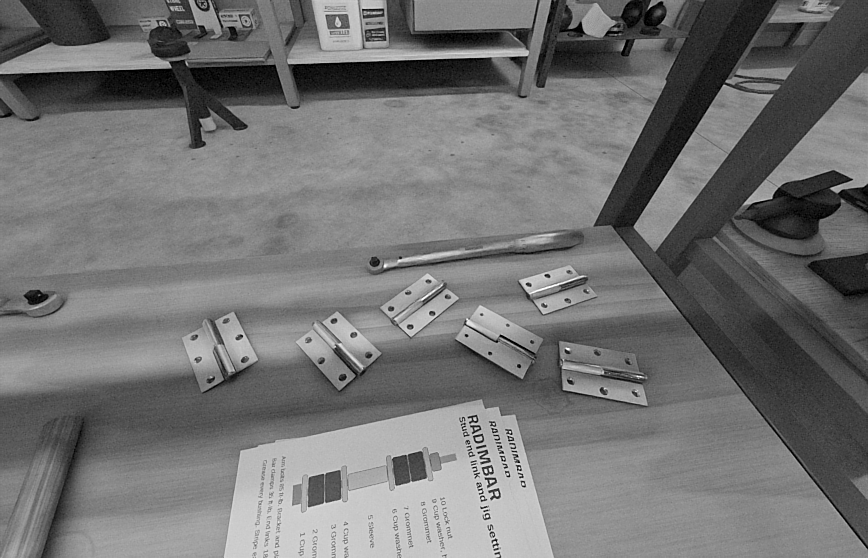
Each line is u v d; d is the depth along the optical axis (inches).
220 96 62.17
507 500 13.00
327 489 13.19
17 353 17.27
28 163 45.56
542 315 19.13
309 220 37.68
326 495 13.05
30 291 18.39
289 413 15.32
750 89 65.46
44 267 32.50
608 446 14.47
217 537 12.29
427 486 13.29
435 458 13.97
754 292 22.01
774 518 12.79
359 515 12.63
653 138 20.54
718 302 30.18
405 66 74.81
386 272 21.30
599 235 23.89
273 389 16.08
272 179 43.31
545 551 12.05
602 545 12.21
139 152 47.81
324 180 43.24
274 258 22.08
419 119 56.00
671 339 18.12
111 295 19.88
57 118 55.24
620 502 13.10
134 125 53.69
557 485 13.48
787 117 18.74
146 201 39.89
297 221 37.55
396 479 13.44
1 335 17.98
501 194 41.40
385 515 12.64
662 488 13.43
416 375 16.61
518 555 11.89
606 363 16.92
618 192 24.14
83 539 12.22
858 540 12.36
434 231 36.55
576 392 15.93
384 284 20.62
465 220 37.89
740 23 15.67
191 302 19.58
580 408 15.57
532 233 23.98
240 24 64.44
